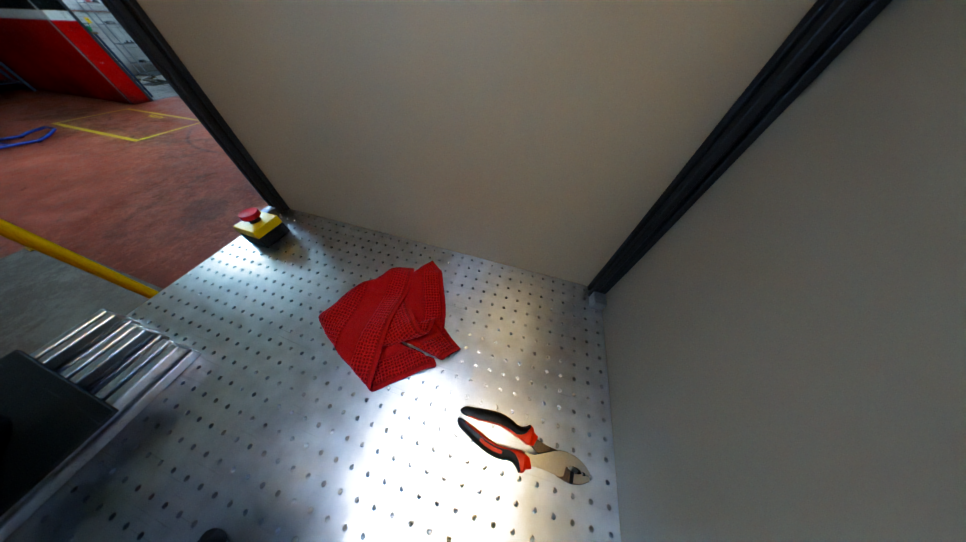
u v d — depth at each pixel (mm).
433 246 524
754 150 196
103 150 2389
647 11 174
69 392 235
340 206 507
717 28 169
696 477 175
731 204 209
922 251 97
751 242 182
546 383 343
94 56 3125
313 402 296
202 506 217
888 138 115
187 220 1681
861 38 134
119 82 3413
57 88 3841
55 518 197
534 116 264
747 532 133
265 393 296
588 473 260
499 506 244
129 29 277
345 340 336
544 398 328
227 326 353
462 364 353
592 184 309
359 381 321
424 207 437
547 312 431
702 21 169
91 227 1541
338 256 480
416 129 317
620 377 321
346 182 441
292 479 242
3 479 184
